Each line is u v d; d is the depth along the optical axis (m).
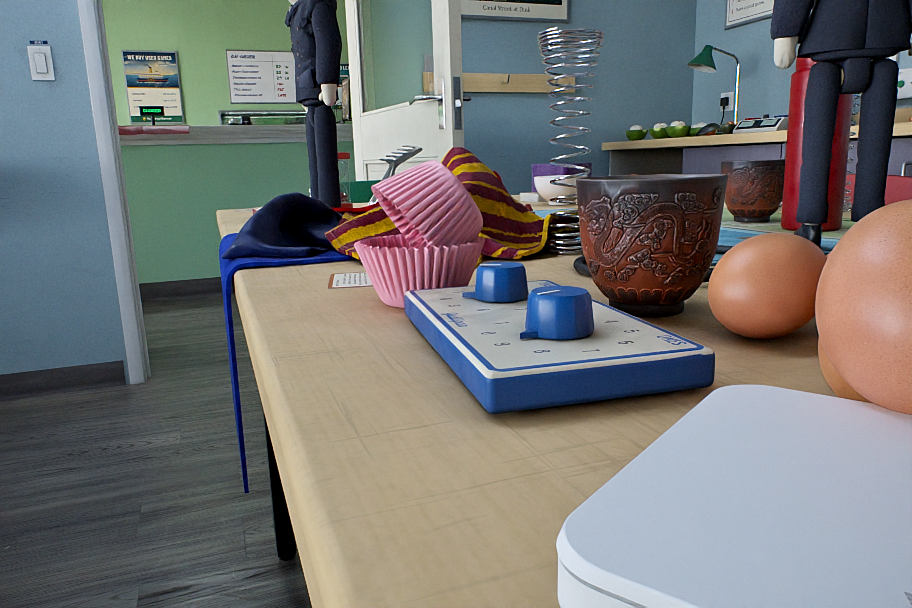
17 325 2.491
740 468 0.132
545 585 0.128
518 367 0.211
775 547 0.105
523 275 0.310
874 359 0.152
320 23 0.703
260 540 1.514
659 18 3.200
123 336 2.626
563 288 0.253
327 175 0.762
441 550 0.140
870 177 0.515
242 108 6.181
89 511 1.668
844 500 0.119
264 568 1.407
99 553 1.482
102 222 2.527
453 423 0.209
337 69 0.719
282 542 1.419
